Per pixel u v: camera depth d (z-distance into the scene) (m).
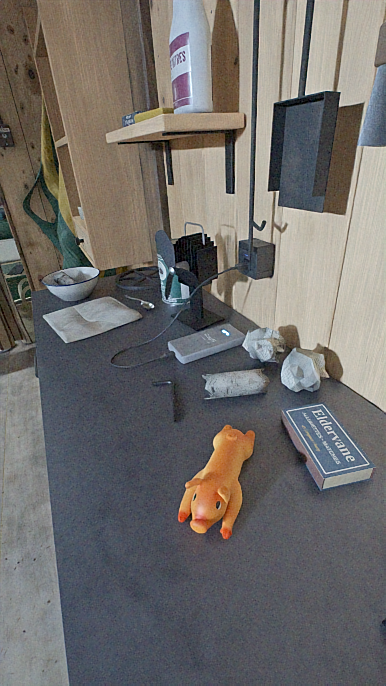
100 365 0.589
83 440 0.435
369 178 0.381
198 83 0.495
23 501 1.222
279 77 0.460
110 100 0.911
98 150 0.952
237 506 0.329
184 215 0.882
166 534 0.321
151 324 0.719
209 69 0.494
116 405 0.492
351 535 0.310
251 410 0.467
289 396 0.488
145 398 0.503
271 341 0.532
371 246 0.403
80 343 0.664
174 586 0.282
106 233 1.066
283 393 0.495
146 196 1.033
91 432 0.447
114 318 0.728
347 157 0.399
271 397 0.488
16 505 1.209
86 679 0.233
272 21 0.443
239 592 0.275
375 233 0.393
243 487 0.361
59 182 1.384
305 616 0.258
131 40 0.812
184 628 0.256
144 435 0.437
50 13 0.780
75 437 0.440
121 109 0.932
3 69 1.345
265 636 0.249
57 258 1.781
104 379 0.552
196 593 0.276
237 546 0.308
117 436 0.438
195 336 0.630
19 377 1.933
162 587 0.282
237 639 0.248
